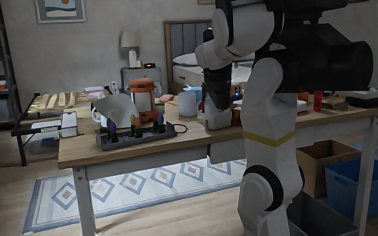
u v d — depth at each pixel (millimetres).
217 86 939
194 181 2317
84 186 1006
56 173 2596
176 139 1061
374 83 4300
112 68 4611
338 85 699
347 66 662
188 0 4730
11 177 2567
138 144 1033
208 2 4814
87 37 4392
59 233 1791
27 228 1848
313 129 1239
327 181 1869
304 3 681
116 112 1255
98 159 963
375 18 4155
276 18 598
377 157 2082
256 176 885
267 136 873
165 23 4631
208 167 2539
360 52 668
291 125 902
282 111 876
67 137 1147
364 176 1449
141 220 1874
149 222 1849
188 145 1054
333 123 1305
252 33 603
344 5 751
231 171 2449
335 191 1827
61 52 4330
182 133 1121
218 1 605
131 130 1094
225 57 747
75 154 974
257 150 913
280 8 586
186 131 1141
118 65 4628
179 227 1786
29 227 1857
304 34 712
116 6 4415
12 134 2534
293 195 919
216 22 615
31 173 2623
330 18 4871
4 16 4004
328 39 704
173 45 4758
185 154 1110
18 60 4180
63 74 4409
